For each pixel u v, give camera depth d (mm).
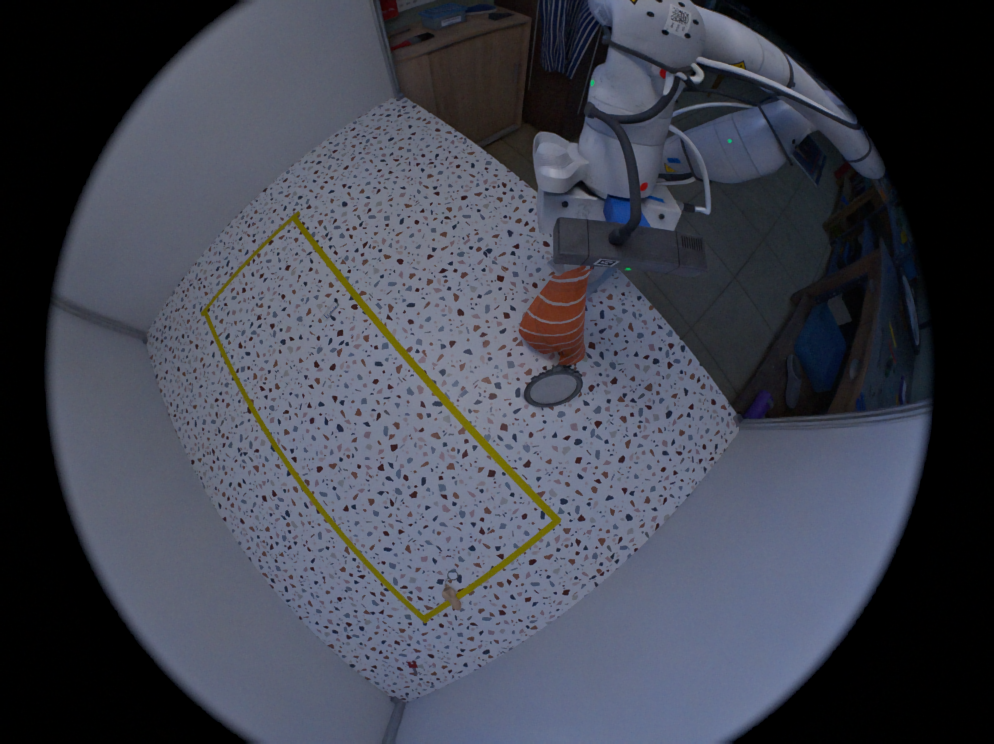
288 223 787
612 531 684
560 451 710
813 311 1324
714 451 707
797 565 278
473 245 773
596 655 452
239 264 773
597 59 1015
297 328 746
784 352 1326
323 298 756
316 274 765
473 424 717
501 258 769
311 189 803
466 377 731
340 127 831
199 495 651
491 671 591
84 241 287
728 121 263
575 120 1405
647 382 730
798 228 1610
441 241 775
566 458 708
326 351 738
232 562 596
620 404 724
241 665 353
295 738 251
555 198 276
